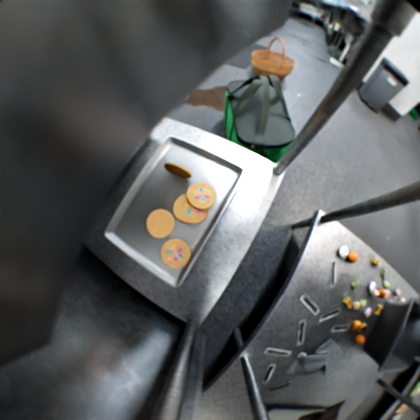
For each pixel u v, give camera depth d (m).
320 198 0.768
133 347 0.287
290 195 0.783
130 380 0.187
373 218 0.711
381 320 0.353
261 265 0.725
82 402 0.087
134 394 0.158
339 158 0.810
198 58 0.065
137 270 0.504
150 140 0.605
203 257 0.501
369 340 0.350
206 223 0.478
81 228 0.064
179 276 0.447
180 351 0.271
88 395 0.106
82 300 0.326
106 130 0.051
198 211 0.471
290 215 0.763
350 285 0.449
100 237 0.536
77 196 0.054
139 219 0.494
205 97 0.961
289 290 0.475
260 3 0.054
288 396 0.355
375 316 0.391
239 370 0.419
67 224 0.054
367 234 0.696
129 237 0.484
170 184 0.510
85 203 0.060
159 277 0.430
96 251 0.526
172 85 0.066
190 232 0.475
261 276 0.714
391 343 0.223
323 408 0.286
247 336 0.653
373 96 0.786
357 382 0.297
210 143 0.581
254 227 0.509
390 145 0.810
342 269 0.468
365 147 0.817
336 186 0.774
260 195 0.528
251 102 0.585
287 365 0.404
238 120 0.580
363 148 0.816
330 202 0.759
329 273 0.471
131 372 0.209
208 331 0.673
